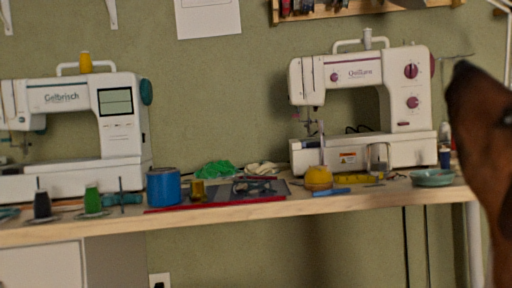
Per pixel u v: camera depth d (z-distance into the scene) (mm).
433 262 1659
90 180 1273
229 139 1614
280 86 1608
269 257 1642
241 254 1638
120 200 1023
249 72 1602
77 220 1003
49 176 1269
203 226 1629
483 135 633
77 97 1294
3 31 1573
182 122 1606
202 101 1604
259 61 1601
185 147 1611
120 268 1284
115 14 1575
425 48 1282
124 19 1581
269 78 1606
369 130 1626
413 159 1275
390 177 1132
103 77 1281
